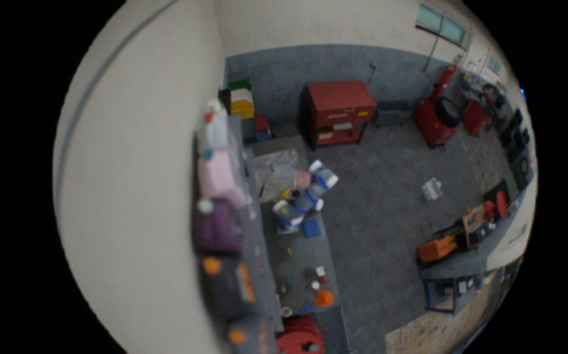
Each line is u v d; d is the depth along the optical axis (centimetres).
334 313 211.5
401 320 201.6
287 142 216.3
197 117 100.4
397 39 197.9
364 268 242.3
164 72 59.5
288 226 139.1
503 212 154.5
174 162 68.7
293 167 203.9
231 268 62.1
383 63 241.6
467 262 132.8
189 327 43.2
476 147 326.9
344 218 272.3
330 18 171.3
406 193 285.1
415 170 301.5
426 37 184.3
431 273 198.4
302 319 155.9
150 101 51.1
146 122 49.2
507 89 217.3
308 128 312.5
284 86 263.5
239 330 49.9
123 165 36.5
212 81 136.7
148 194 47.6
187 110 86.1
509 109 253.1
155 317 30.0
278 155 209.7
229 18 150.1
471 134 335.4
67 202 12.0
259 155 210.2
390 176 297.4
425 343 167.9
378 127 333.8
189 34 81.5
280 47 203.1
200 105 106.6
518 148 239.2
